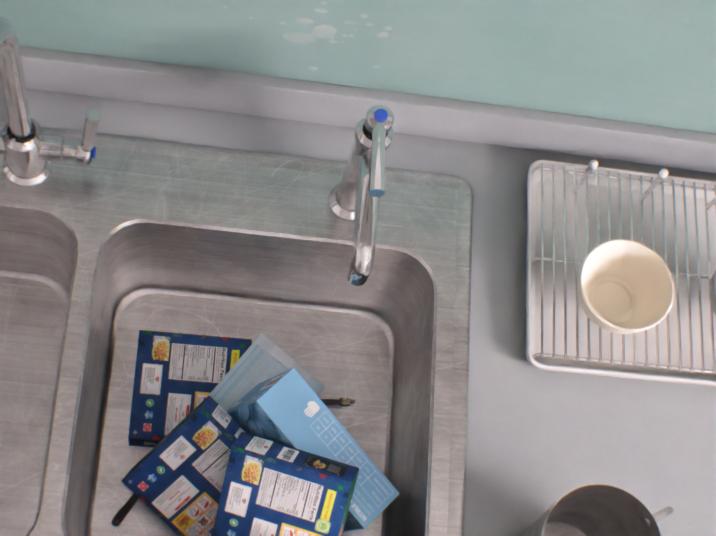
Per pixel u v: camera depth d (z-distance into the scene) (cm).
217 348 147.8
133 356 149.7
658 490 135.6
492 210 145.3
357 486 135.2
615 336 141.3
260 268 147.3
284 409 134.2
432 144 147.3
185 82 138.8
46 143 132.7
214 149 142.3
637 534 122.8
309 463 131.1
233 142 143.4
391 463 148.8
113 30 132.1
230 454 131.2
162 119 143.1
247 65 137.3
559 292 142.2
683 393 140.3
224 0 126.0
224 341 148.3
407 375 147.2
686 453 137.7
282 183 142.2
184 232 140.0
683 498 135.7
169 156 141.3
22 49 135.9
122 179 139.3
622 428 137.6
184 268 148.2
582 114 143.2
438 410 134.9
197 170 141.1
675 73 133.9
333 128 146.1
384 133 123.3
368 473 136.1
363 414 151.4
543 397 137.6
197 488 137.3
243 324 153.3
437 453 133.1
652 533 120.0
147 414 143.6
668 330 139.5
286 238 140.3
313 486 130.2
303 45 133.0
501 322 140.2
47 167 137.6
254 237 140.4
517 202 146.2
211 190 140.5
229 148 143.1
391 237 141.7
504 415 136.1
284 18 128.5
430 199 144.3
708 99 138.5
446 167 146.5
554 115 143.2
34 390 146.2
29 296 150.4
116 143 140.7
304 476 130.1
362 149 127.1
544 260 140.9
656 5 122.6
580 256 144.4
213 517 137.8
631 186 145.8
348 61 135.5
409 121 144.3
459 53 132.8
